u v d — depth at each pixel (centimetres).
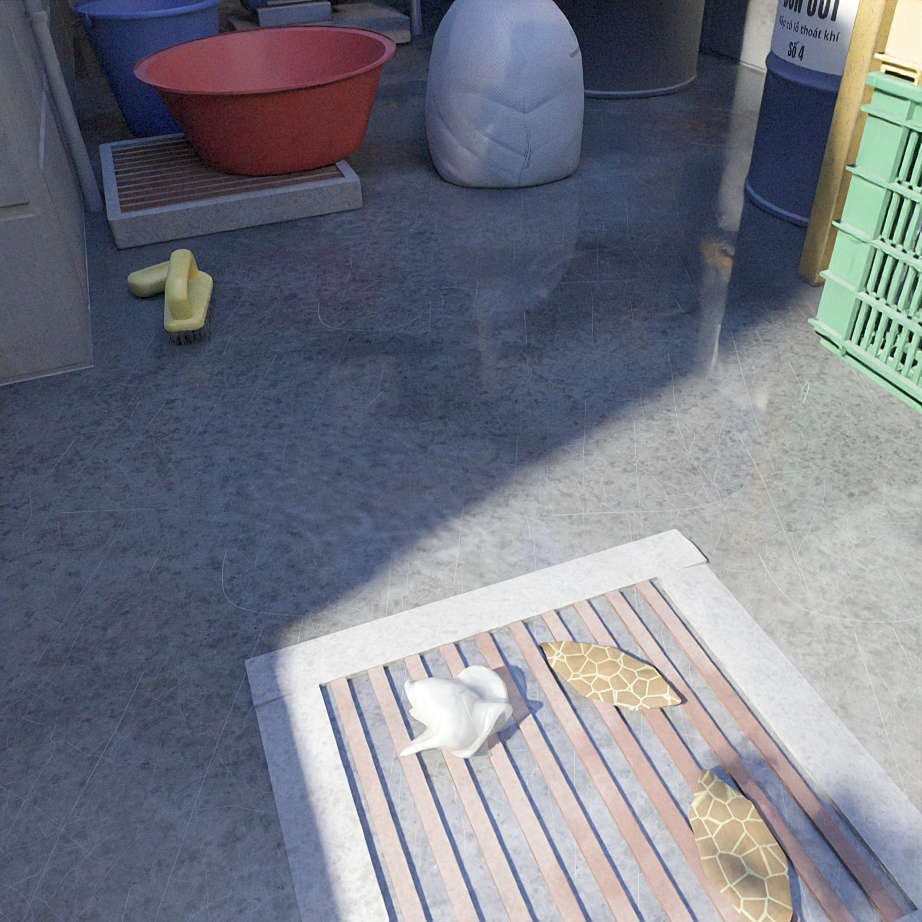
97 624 71.6
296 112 132.9
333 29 158.4
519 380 99.3
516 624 69.6
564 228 133.5
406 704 64.3
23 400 99.2
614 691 63.5
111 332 111.5
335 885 53.3
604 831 56.0
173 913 52.7
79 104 198.6
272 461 88.5
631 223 134.2
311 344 107.4
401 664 67.3
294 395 98.3
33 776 60.4
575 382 98.6
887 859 53.4
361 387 99.2
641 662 65.6
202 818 57.5
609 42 181.7
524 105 138.7
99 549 78.8
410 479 85.5
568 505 81.6
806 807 56.4
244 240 133.7
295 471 87.1
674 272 120.2
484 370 101.3
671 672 65.4
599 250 126.7
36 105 117.5
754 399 94.7
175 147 157.2
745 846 54.0
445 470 86.5
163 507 83.3
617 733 61.3
